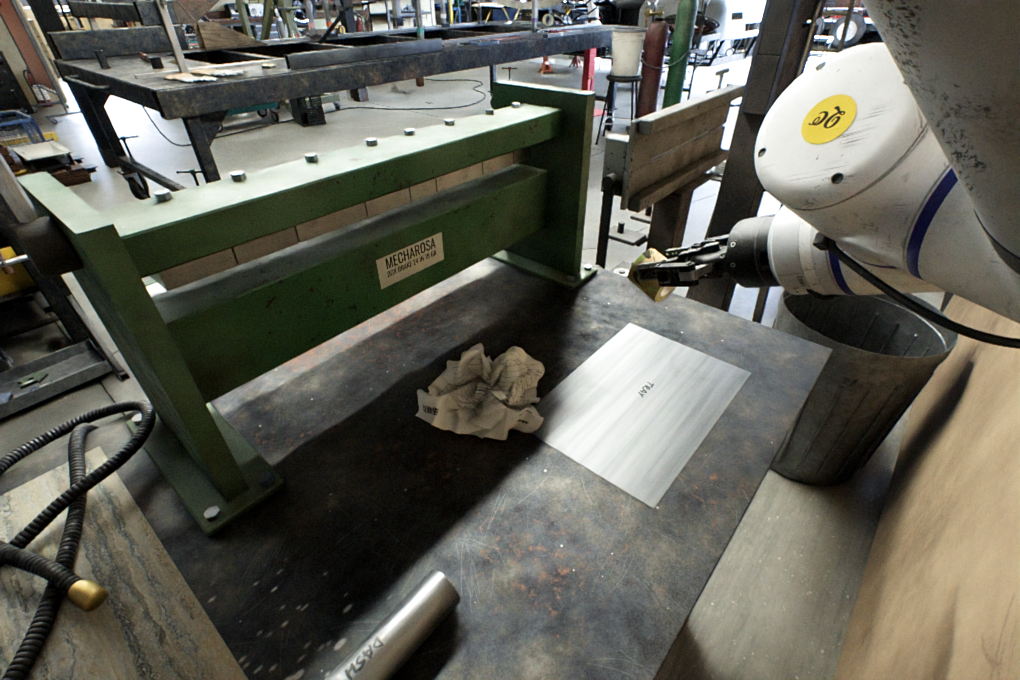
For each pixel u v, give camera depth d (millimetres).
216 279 569
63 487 576
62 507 528
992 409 1018
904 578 1038
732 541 1486
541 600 468
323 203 541
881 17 113
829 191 288
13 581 486
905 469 1517
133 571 493
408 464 601
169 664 425
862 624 1168
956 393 1365
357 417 666
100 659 429
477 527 531
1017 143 122
